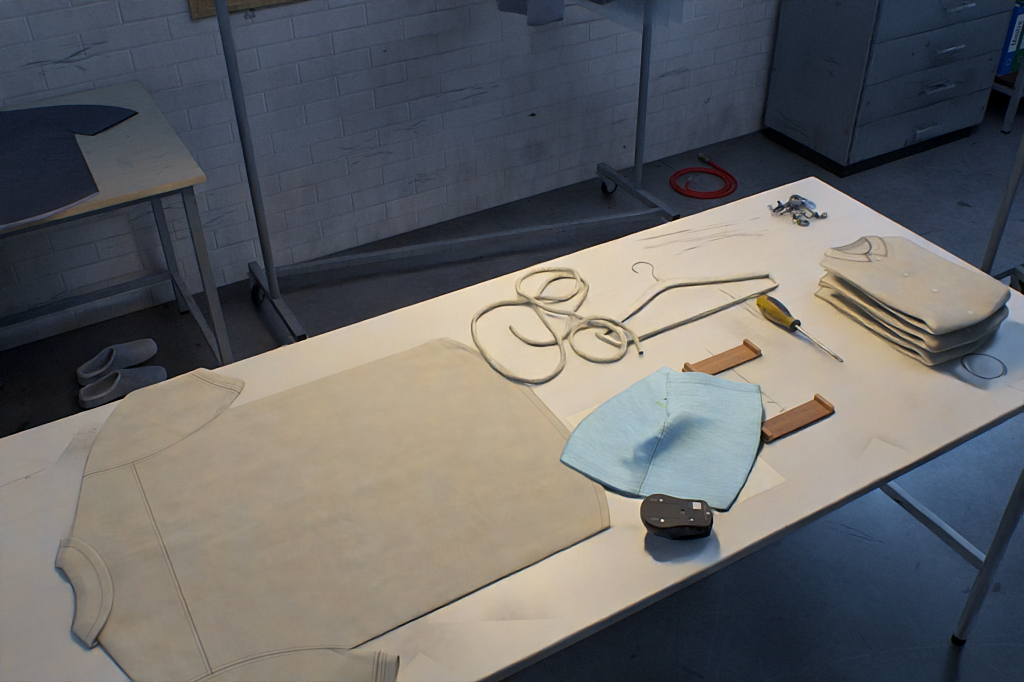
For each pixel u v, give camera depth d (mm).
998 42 4100
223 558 1371
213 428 1594
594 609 1293
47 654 1250
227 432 1585
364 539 1395
